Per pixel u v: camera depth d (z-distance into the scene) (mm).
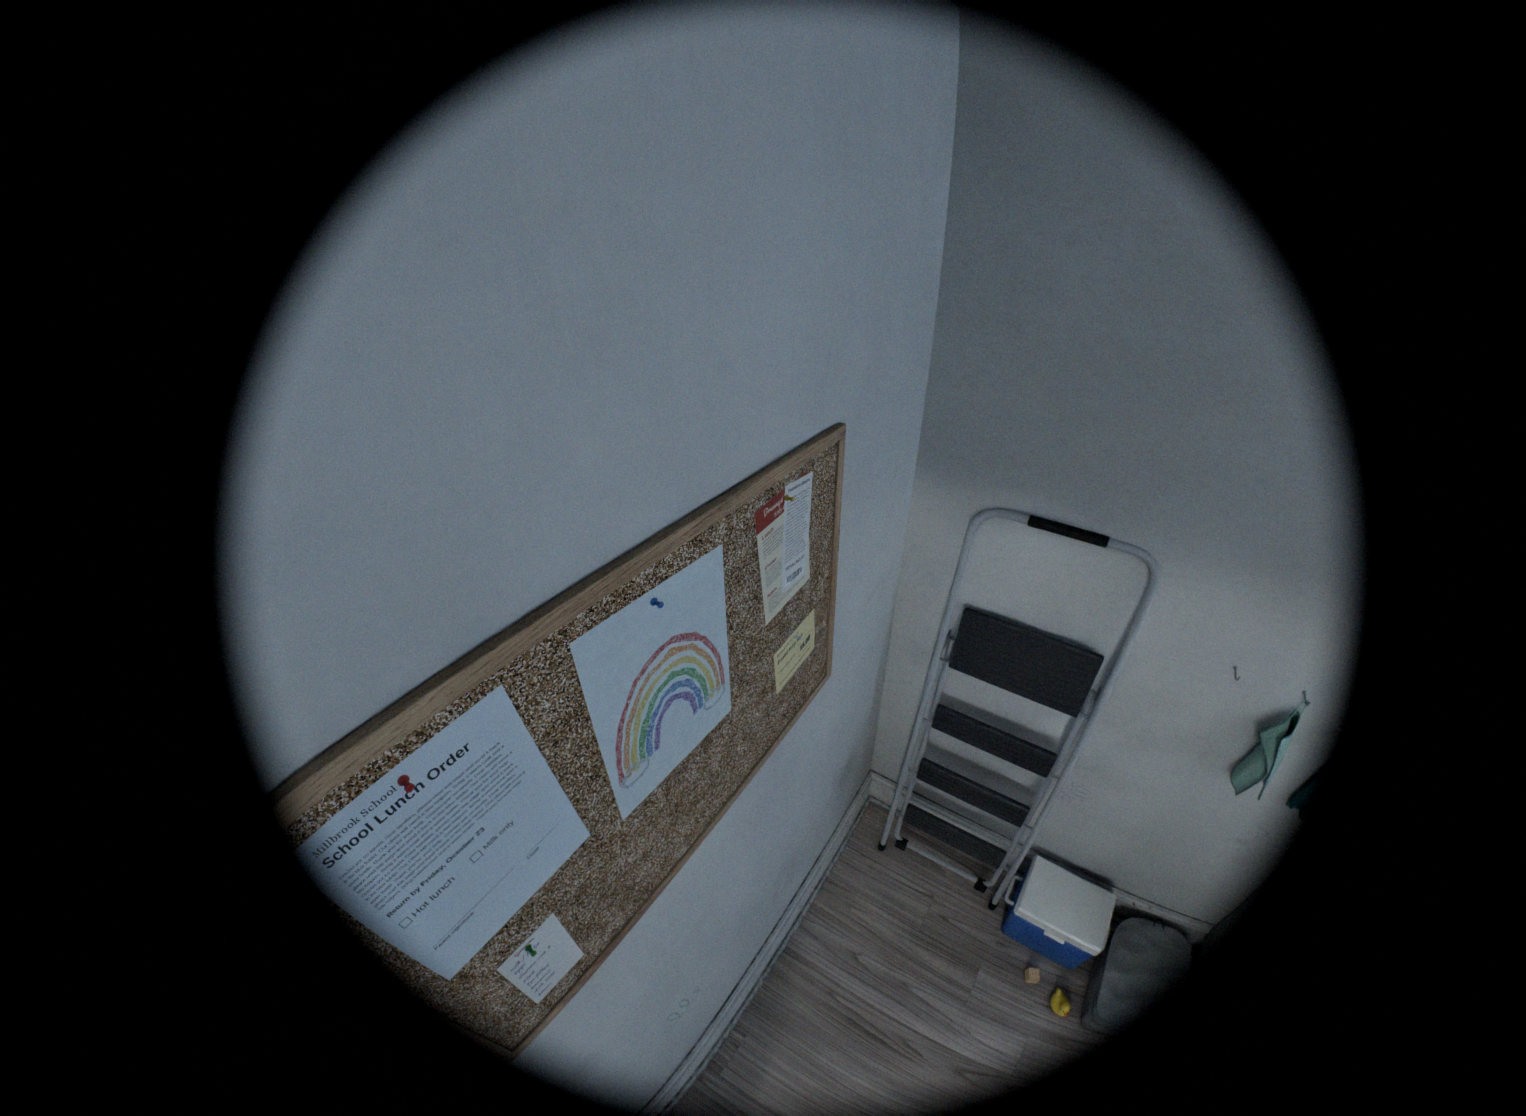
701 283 487
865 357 850
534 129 303
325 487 273
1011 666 1329
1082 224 850
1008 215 910
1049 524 1145
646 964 841
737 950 1289
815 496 821
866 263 754
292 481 255
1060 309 943
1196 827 1302
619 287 411
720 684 740
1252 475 878
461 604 377
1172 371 883
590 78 319
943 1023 1412
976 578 1345
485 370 339
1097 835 1530
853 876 1833
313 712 296
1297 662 964
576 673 489
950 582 1397
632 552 512
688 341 498
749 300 556
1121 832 1469
